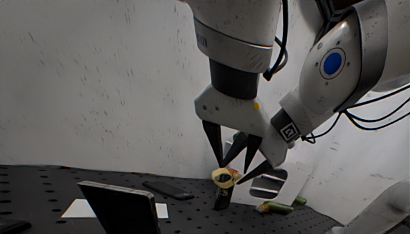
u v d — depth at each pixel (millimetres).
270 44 141
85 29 298
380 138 578
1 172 319
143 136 474
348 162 680
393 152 580
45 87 314
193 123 520
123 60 351
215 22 120
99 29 308
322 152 730
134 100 407
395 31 133
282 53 134
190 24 364
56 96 329
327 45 147
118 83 372
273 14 122
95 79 346
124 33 325
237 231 409
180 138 527
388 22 131
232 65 143
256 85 174
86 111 369
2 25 252
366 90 171
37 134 356
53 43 288
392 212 291
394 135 554
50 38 283
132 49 345
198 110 205
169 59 384
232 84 163
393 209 295
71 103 348
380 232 322
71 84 331
